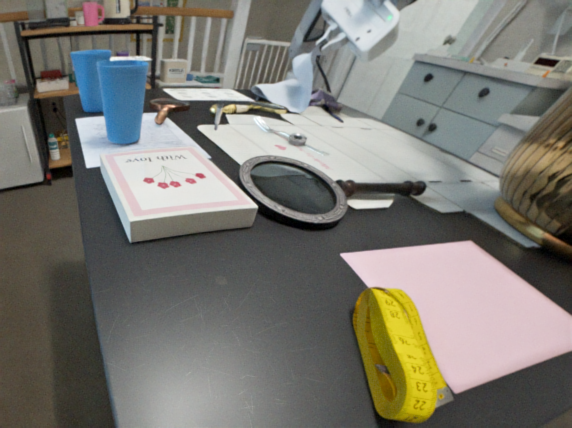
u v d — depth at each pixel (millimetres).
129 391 149
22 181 1690
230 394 148
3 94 1592
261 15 2174
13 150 1515
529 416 131
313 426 135
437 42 1600
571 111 194
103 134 389
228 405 144
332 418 137
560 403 135
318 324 175
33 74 1497
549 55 759
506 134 753
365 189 270
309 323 176
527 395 139
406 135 470
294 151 360
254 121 446
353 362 157
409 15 1474
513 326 173
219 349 165
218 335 171
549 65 755
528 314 181
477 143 920
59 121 1827
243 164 280
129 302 186
